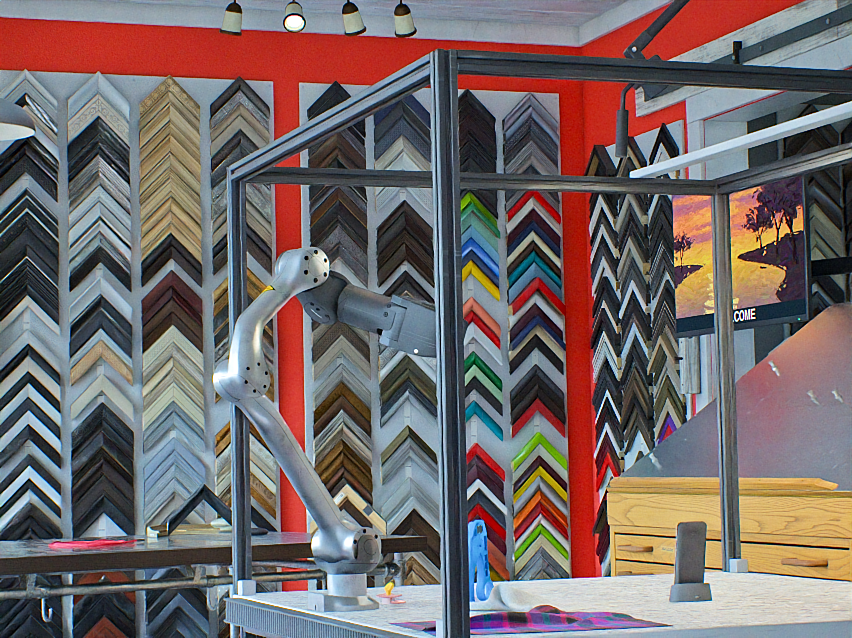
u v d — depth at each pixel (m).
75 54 7.184
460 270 2.751
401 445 7.455
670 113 7.113
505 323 7.650
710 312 6.390
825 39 6.070
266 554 5.351
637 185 4.113
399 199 7.542
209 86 7.327
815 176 8.123
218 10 7.352
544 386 7.666
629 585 3.785
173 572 7.136
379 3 7.348
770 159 8.095
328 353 7.383
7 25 7.110
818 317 5.478
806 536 4.301
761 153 8.083
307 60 7.472
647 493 5.032
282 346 7.364
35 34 7.141
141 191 7.200
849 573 4.140
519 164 7.702
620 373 7.457
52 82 7.137
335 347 7.394
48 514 7.010
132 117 7.224
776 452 4.644
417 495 7.460
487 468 7.566
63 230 7.114
